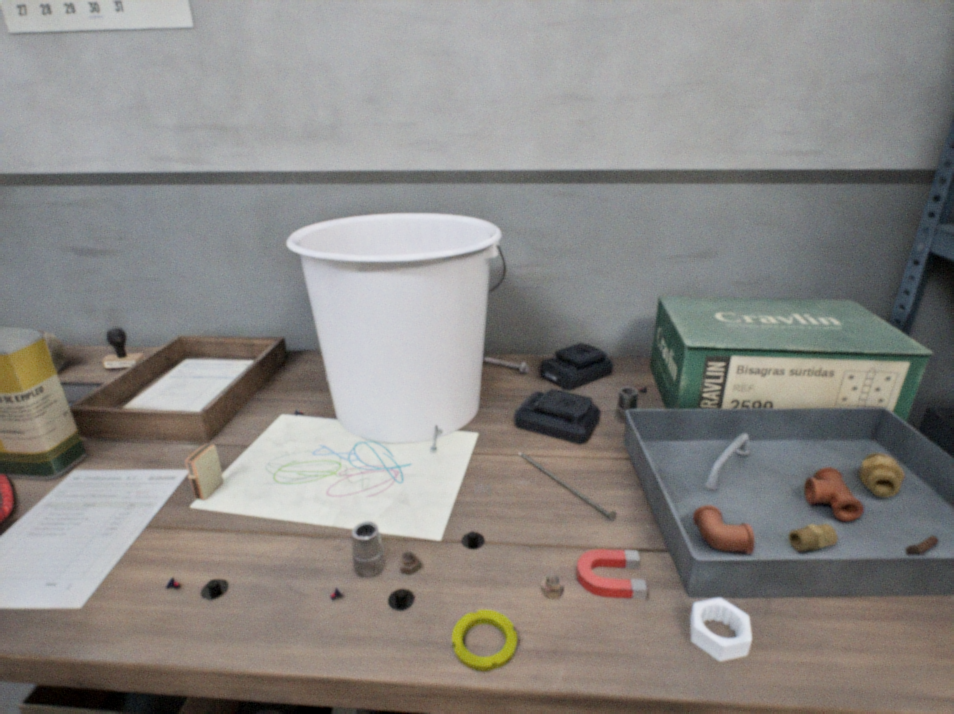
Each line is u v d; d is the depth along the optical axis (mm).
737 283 928
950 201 847
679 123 833
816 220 877
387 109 856
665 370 832
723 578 498
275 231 950
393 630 482
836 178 849
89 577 537
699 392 746
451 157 879
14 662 466
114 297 1026
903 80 788
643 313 962
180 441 759
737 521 600
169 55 847
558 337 993
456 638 464
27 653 464
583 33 794
